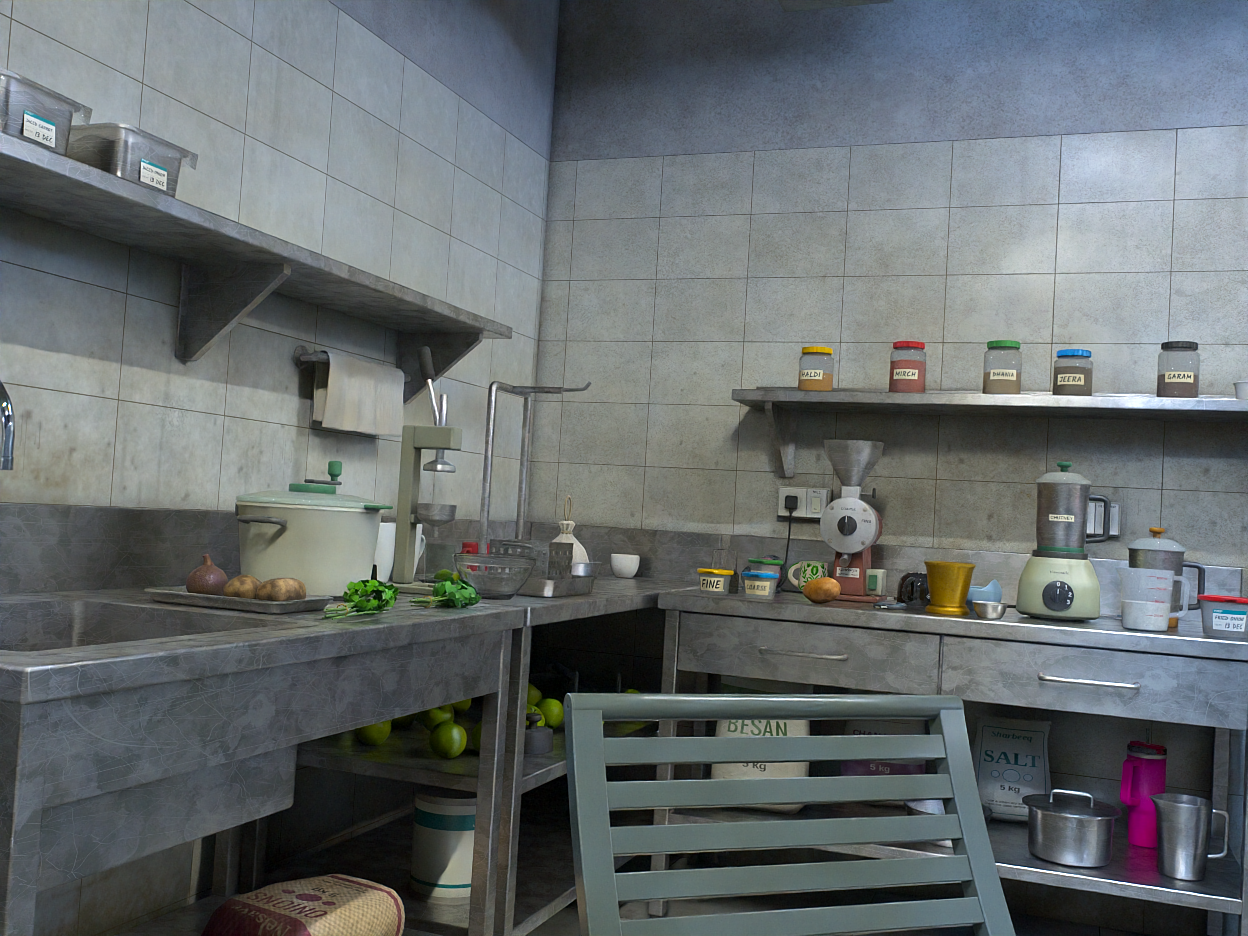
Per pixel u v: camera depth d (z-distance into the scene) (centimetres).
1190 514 324.4
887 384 355.0
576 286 392.4
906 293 354.6
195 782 157.6
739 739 191.9
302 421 277.1
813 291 364.5
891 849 281.8
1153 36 334.7
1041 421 339.2
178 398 238.5
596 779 180.5
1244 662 258.0
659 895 176.2
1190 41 331.2
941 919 189.5
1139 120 334.7
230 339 252.4
